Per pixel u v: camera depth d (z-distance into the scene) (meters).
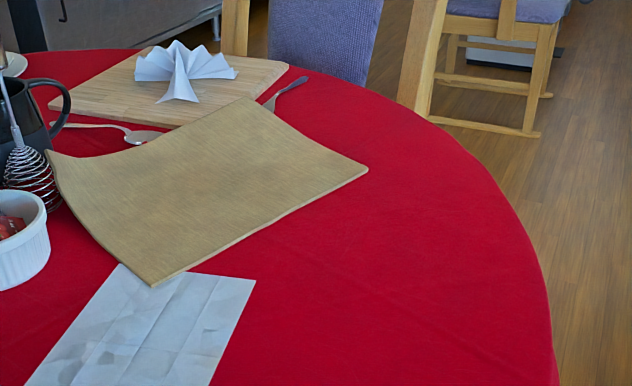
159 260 0.552
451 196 0.644
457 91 2.849
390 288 0.521
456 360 0.453
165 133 0.740
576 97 2.766
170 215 0.613
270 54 1.139
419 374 0.443
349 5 1.002
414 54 0.955
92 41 2.636
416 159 0.713
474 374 0.442
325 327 0.483
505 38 2.284
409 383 0.436
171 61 0.873
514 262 0.549
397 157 0.718
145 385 0.438
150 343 0.472
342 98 0.867
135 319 0.494
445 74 2.467
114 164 0.684
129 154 0.704
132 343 0.472
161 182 0.665
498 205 0.627
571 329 1.550
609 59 3.166
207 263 0.554
